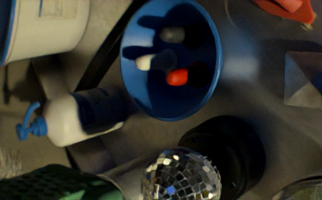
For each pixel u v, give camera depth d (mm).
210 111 437
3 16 363
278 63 368
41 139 482
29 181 61
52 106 398
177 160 302
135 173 433
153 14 393
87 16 496
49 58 574
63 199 58
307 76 327
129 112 525
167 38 353
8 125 432
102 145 583
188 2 336
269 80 380
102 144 584
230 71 404
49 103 403
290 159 393
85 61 532
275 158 403
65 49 524
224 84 414
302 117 370
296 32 345
